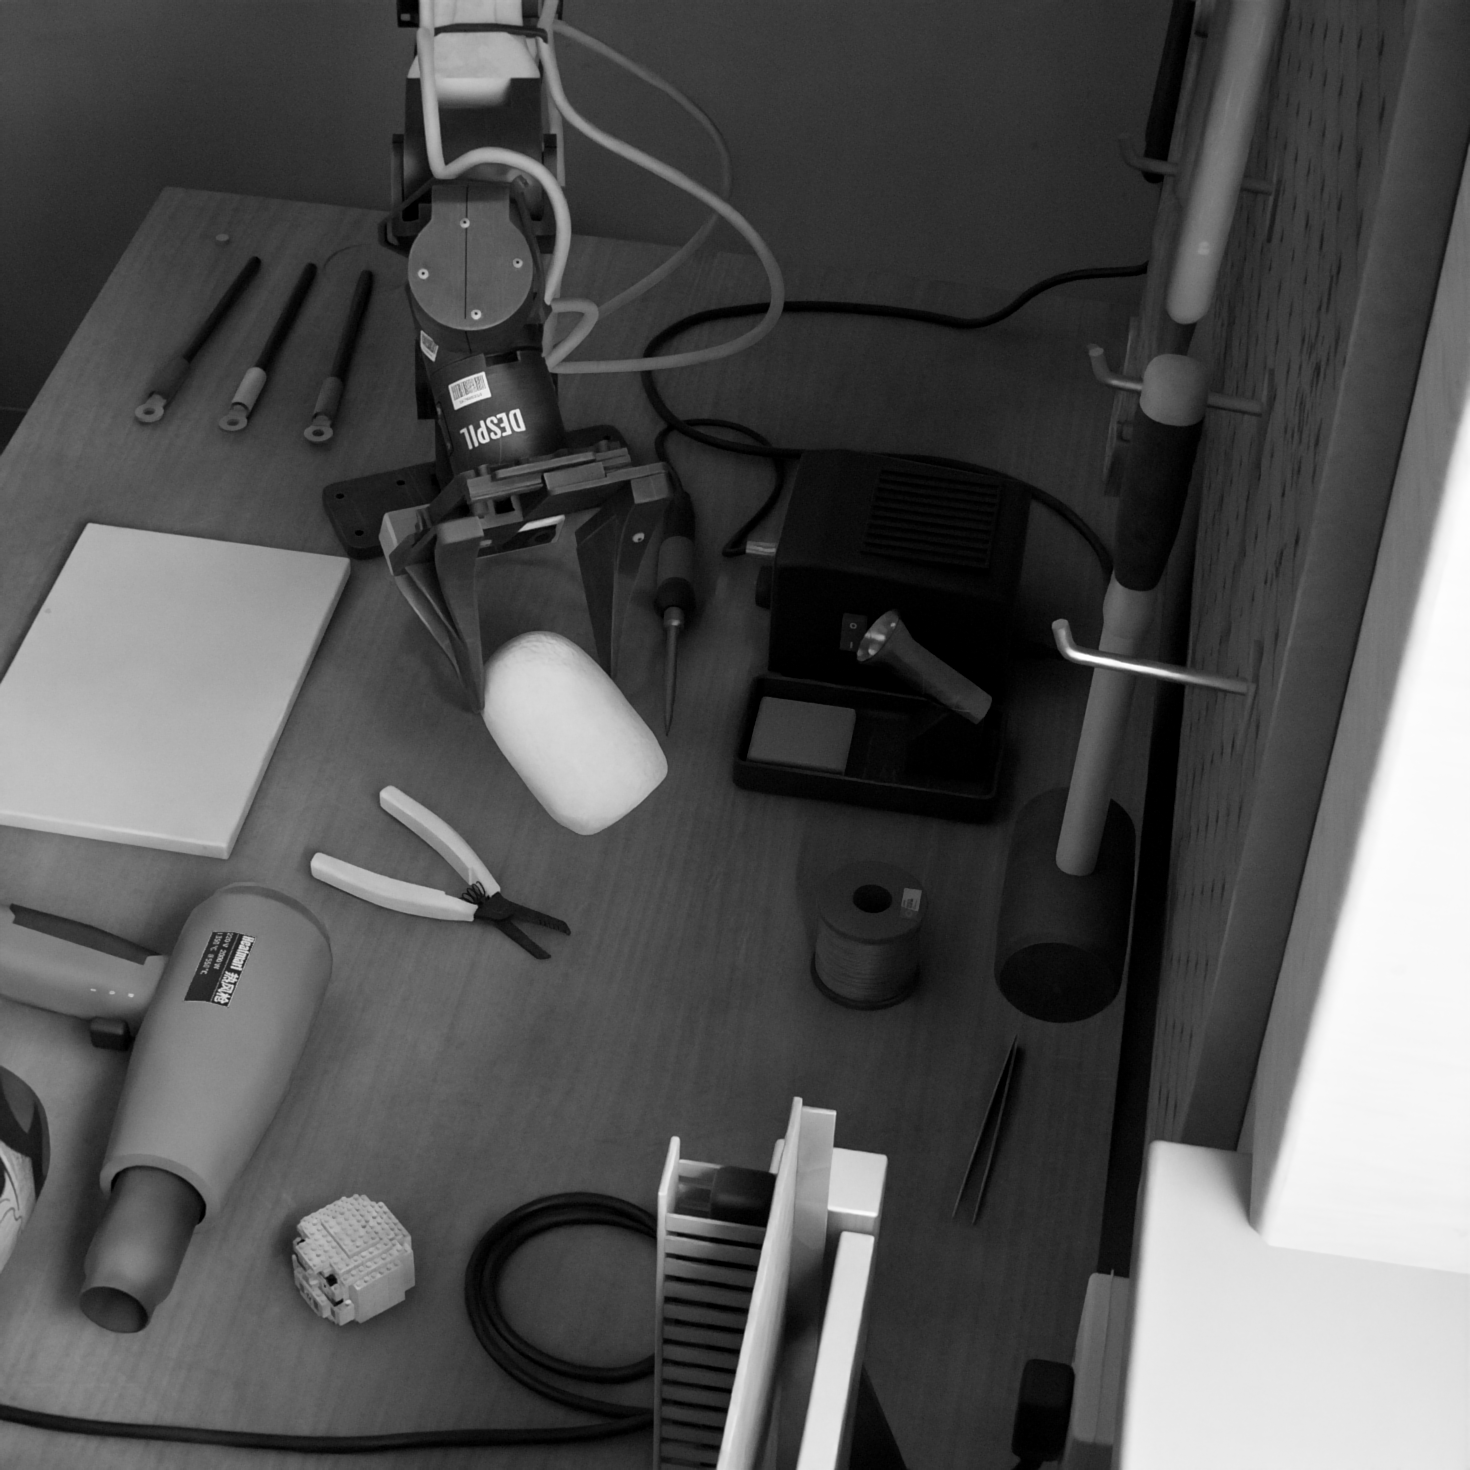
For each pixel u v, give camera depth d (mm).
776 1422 1132
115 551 1799
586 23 2712
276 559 1799
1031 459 1929
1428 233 782
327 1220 1382
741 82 2727
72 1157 1460
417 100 1413
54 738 1671
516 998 1554
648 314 2035
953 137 2728
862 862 1563
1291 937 951
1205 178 834
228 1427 1345
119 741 1671
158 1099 1396
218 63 2803
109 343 1985
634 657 1763
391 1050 1523
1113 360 2019
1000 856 1650
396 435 1919
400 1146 1476
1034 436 1948
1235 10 803
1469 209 745
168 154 2882
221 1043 1420
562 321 2025
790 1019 1552
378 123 2820
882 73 2696
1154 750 2186
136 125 2865
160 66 2816
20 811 1625
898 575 1686
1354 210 857
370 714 1716
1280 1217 932
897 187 2774
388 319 2018
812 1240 1069
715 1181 1025
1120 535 1163
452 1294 1408
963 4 2636
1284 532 962
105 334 1993
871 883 1551
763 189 2800
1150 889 1941
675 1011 1552
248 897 1488
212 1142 1391
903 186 2772
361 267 2065
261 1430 1345
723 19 2686
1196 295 861
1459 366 726
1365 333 806
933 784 1683
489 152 1364
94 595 1767
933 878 1635
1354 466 836
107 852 1621
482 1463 1337
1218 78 816
